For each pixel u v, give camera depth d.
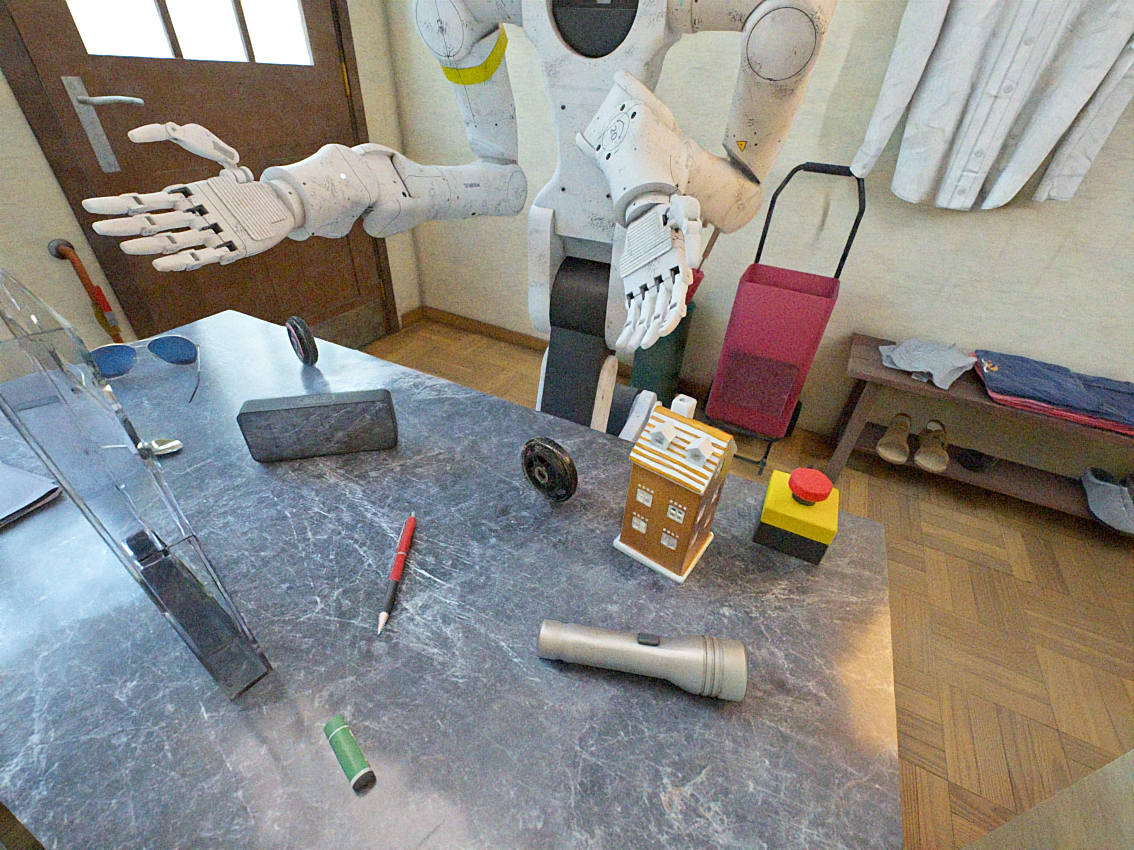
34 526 0.496
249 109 1.642
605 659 0.390
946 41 1.232
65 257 1.349
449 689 0.389
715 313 1.965
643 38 0.603
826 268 1.705
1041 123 1.208
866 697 0.402
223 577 0.460
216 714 0.365
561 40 0.646
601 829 0.322
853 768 0.359
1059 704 1.158
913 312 1.652
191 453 0.598
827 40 1.414
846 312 1.745
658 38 0.598
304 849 0.306
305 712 0.369
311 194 0.555
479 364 2.328
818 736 0.375
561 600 0.460
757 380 1.667
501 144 0.845
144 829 0.309
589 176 0.733
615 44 0.627
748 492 0.596
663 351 1.904
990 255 1.486
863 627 0.454
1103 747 1.086
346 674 0.394
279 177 0.554
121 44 1.335
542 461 0.538
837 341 1.807
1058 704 1.158
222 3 1.504
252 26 1.593
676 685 0.401
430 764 0.346
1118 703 1.168
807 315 1.496
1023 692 1.177
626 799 0.336
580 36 0.635
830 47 1.418
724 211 0.787
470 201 0.807
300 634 0.419
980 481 1.572
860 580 0.497
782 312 1.525
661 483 0.438
